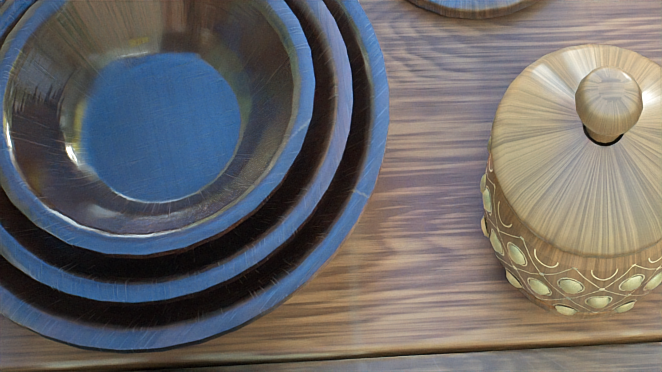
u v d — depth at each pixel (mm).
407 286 464
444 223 477
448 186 484
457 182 485
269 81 448
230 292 423
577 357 457
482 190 448
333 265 466
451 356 454
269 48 448
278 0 447
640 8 526
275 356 450
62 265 406
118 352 402
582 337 461
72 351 445
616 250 402
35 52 436
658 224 405
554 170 405
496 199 427
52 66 441
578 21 521
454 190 483
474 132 495
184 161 444
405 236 473
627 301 441
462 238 474
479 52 511
